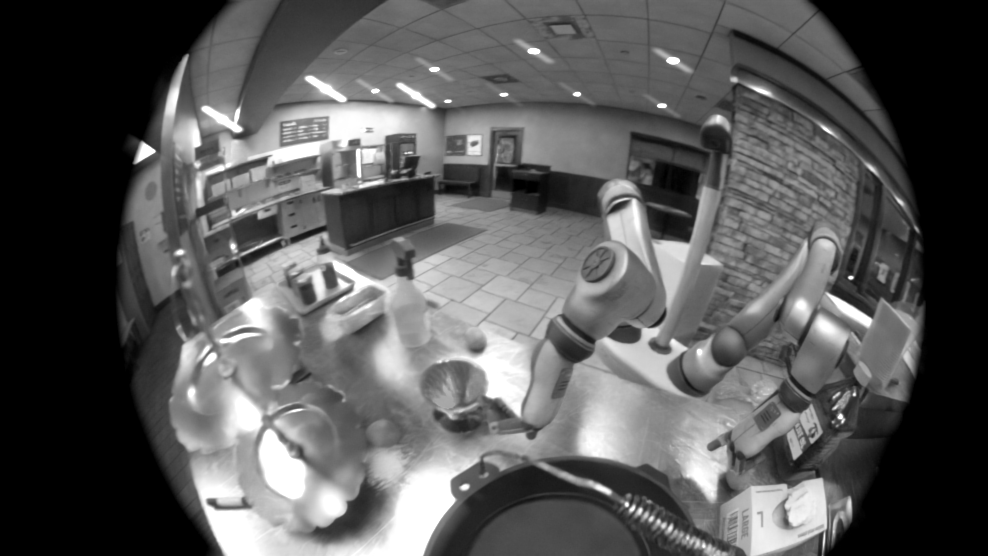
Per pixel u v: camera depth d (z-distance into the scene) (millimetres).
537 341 2010
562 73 3298
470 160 7320
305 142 3499
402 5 1140
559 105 5551
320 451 256
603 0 1108
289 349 200
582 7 1290
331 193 2776
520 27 1829
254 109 1372
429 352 556
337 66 2069
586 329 267
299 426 278
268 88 1102
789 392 181
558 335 275
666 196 5376
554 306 2480
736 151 1303
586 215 6404
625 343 785
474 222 4934
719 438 282
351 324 553
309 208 3682
